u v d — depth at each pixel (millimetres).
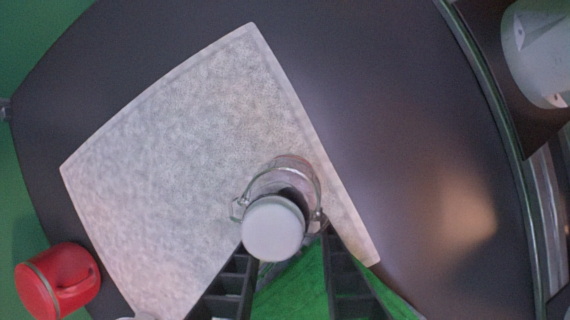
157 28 263
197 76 258
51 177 287
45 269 202
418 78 245
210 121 260
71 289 199
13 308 188
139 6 263
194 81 259
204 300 103
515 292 246
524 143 194
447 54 240
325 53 251
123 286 282
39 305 183
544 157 197
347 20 247
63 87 278
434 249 253
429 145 248
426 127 247
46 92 281
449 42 239
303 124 253
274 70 252
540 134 191
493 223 245
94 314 297
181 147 264
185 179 265
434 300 256
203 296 103
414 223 253
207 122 260
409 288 257
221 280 118
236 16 255
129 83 269
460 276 252
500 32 189
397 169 252
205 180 264
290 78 255
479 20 191
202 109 260
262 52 252
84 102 276
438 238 252
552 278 202
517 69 180
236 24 256
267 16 253
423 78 244
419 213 252
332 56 251
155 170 268
